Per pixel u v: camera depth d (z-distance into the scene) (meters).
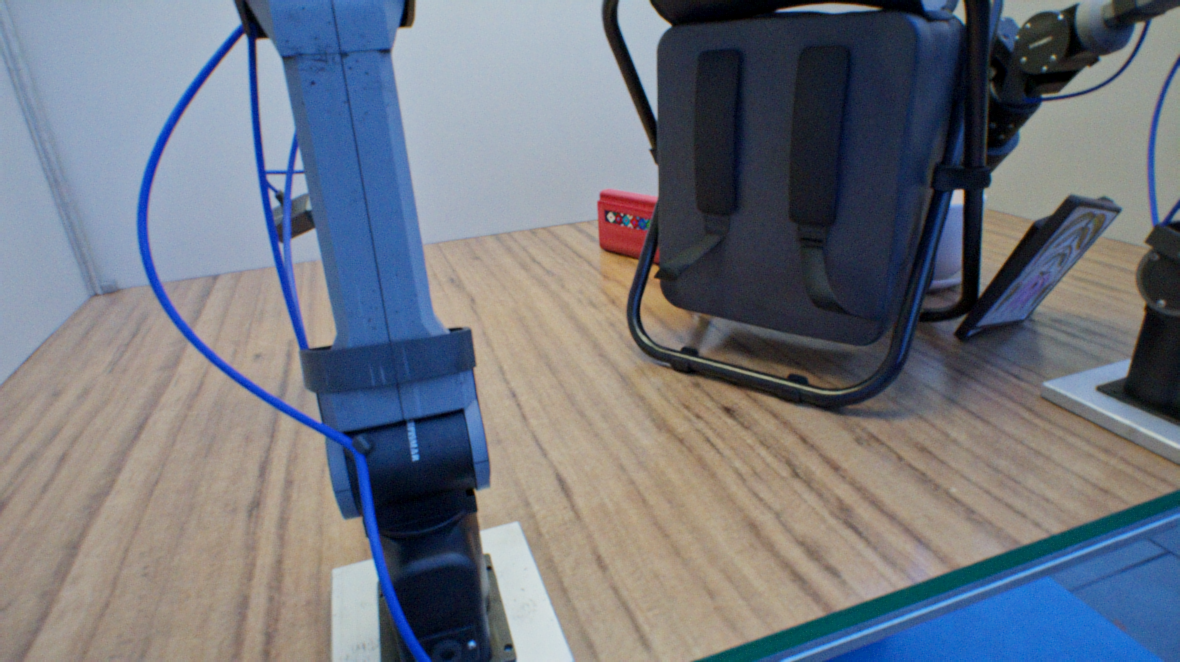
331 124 0.318
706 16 0.689
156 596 0.484
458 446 0.365
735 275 0.737
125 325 1.003
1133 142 1.038
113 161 1.100
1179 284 0.550
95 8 1.020
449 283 1.089
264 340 0.916
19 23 0.997
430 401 0.362
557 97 1.292
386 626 0.421
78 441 0.695
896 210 0.611
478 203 1.318
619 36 0.709
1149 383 0.595
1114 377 0.656
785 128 0.645
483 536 0.500
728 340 0.827
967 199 0.646
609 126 1.346
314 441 0.668
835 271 0.663
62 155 1.074
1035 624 1.211
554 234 1.324
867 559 0.477
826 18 0.591
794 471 0.577
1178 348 0.570
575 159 1.348
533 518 0.541
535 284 1.059
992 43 0.642
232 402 0.755
